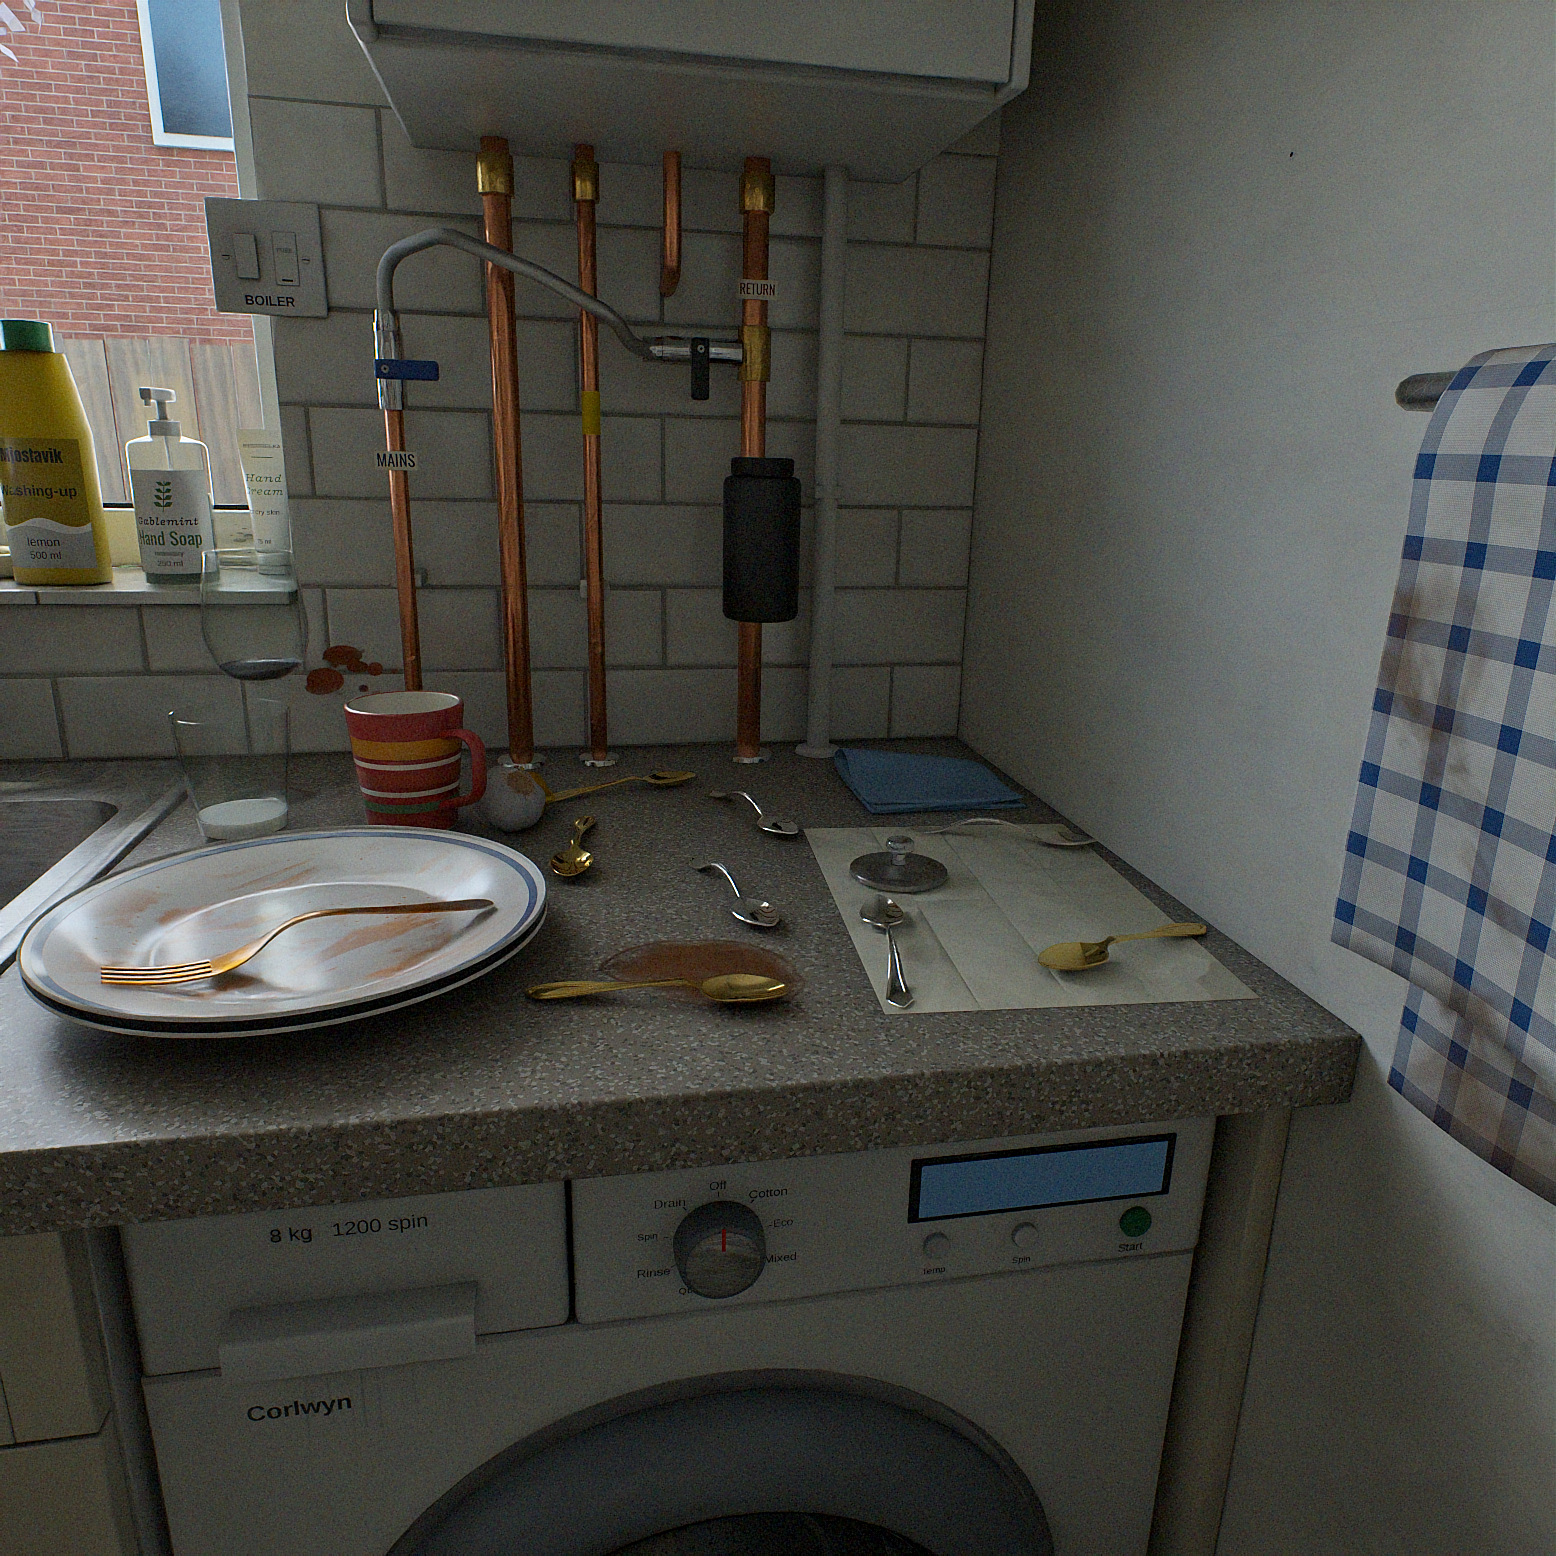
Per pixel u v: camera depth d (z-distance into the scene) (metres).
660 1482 0.598
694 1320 0.625
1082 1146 0.637
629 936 0.665
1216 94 0.672
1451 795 0.412
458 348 0.955
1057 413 0.899
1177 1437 0.730
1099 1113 0.552
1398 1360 0.555
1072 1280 0.672
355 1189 0.485
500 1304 0.593
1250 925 0.665
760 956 0.641
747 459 0.911
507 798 0.815
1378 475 0.549
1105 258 0.813
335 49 0.881
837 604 1.085
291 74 0.880
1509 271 0.470
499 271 0.891
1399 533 0.536
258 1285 0.562
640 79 0.722
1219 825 0.693
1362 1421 0.582
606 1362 0.622
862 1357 0.657
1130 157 0.773
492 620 1.025
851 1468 0.621
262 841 0.718
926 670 1.122
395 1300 0.571
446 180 0.918
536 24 0.656
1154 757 0.767
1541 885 0.373
